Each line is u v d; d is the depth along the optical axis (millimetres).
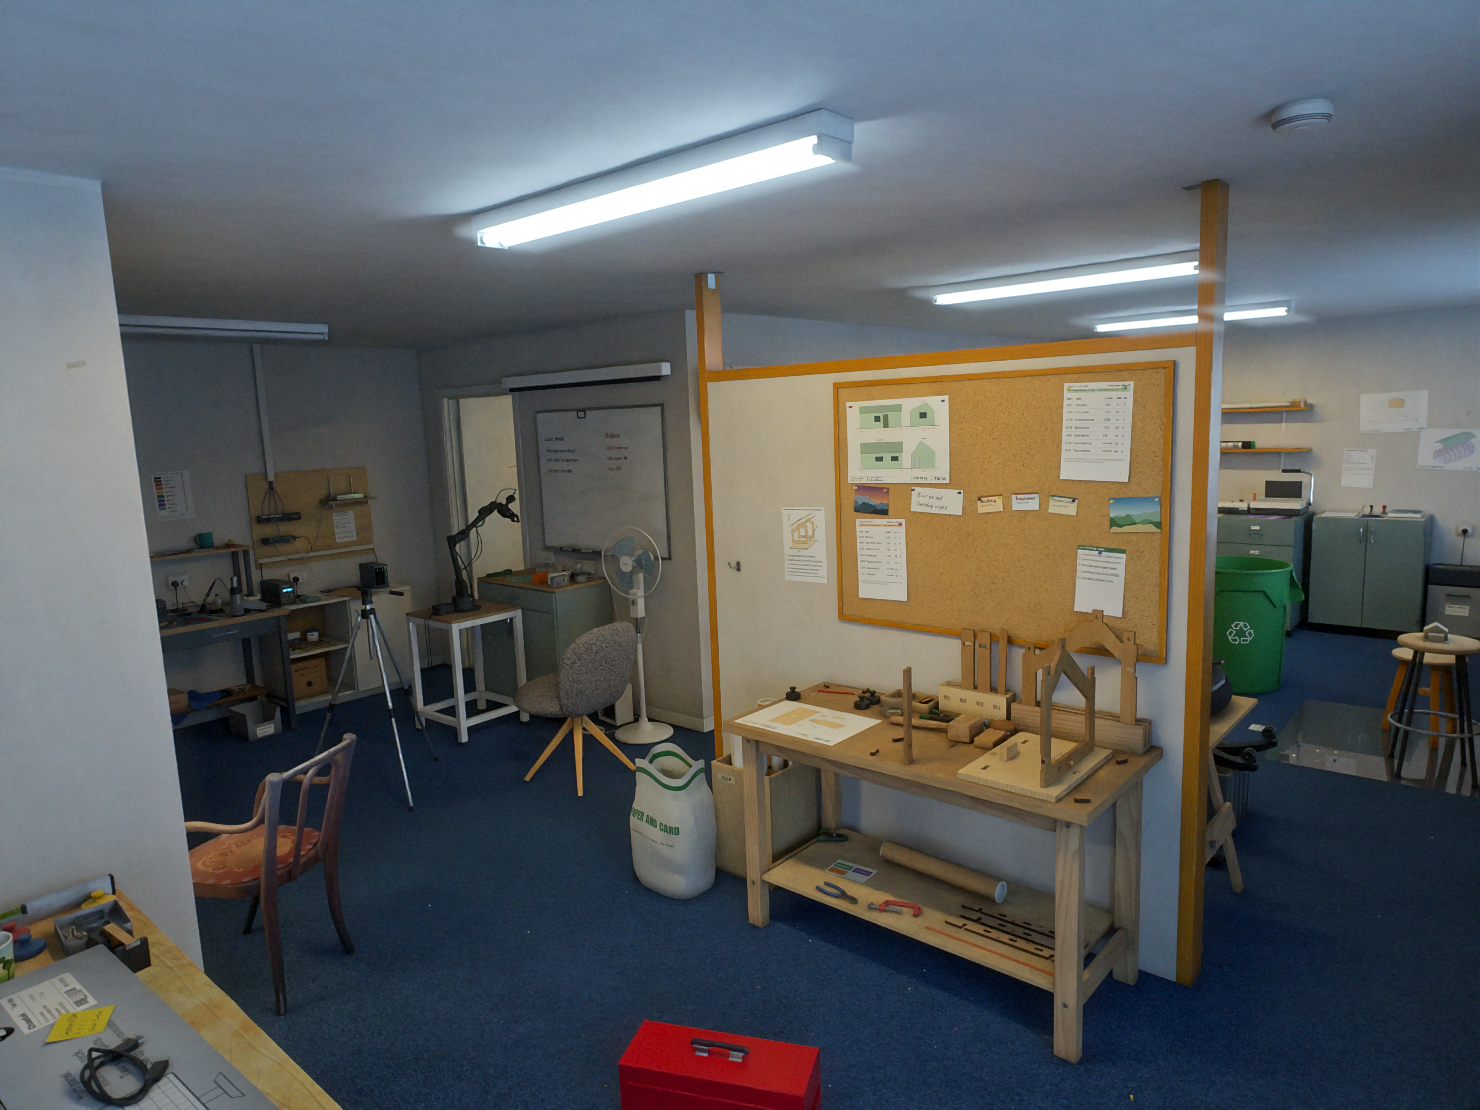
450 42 1452
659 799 3516
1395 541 6724
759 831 3265
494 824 4269
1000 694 3102
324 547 6481
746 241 3186
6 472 2061
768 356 5628
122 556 2238
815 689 3573
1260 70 1715
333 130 1852
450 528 6923
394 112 1762
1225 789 3767
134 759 2286
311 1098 1494
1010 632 3118
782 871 3311
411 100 1701
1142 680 2861
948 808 3387
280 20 1353
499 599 5840
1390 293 5645
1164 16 1458
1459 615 6631
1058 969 2565
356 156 2033
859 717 3223
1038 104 1859
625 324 5402
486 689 6081
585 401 5730
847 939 3225
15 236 2045
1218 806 3431
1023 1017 2777
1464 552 6808
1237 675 5702
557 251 3236
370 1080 2615
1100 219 3042
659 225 2871
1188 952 2876
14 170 2027
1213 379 2627
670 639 5509
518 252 3227
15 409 2065
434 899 3609
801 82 1686
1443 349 6731
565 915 3454
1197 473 2674
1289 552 6925
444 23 1384
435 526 7085
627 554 5308
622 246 3190
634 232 2962
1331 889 3430
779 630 3810
